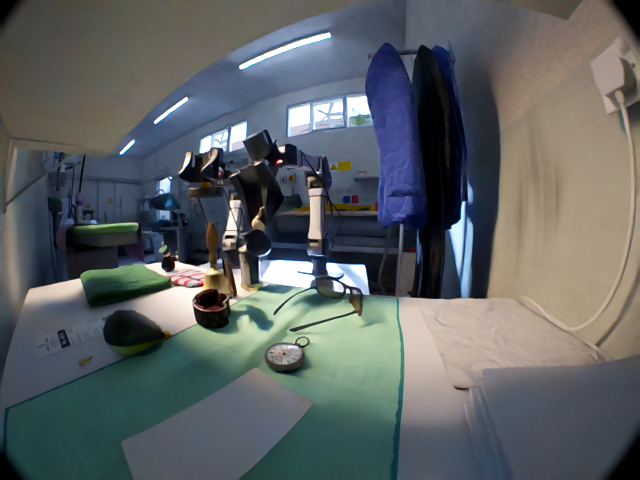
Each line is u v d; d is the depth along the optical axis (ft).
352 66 6.431
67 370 0.291
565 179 0.590
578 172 0.479
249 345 0.721
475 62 1.290
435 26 1.923
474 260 2.018
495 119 1.276
